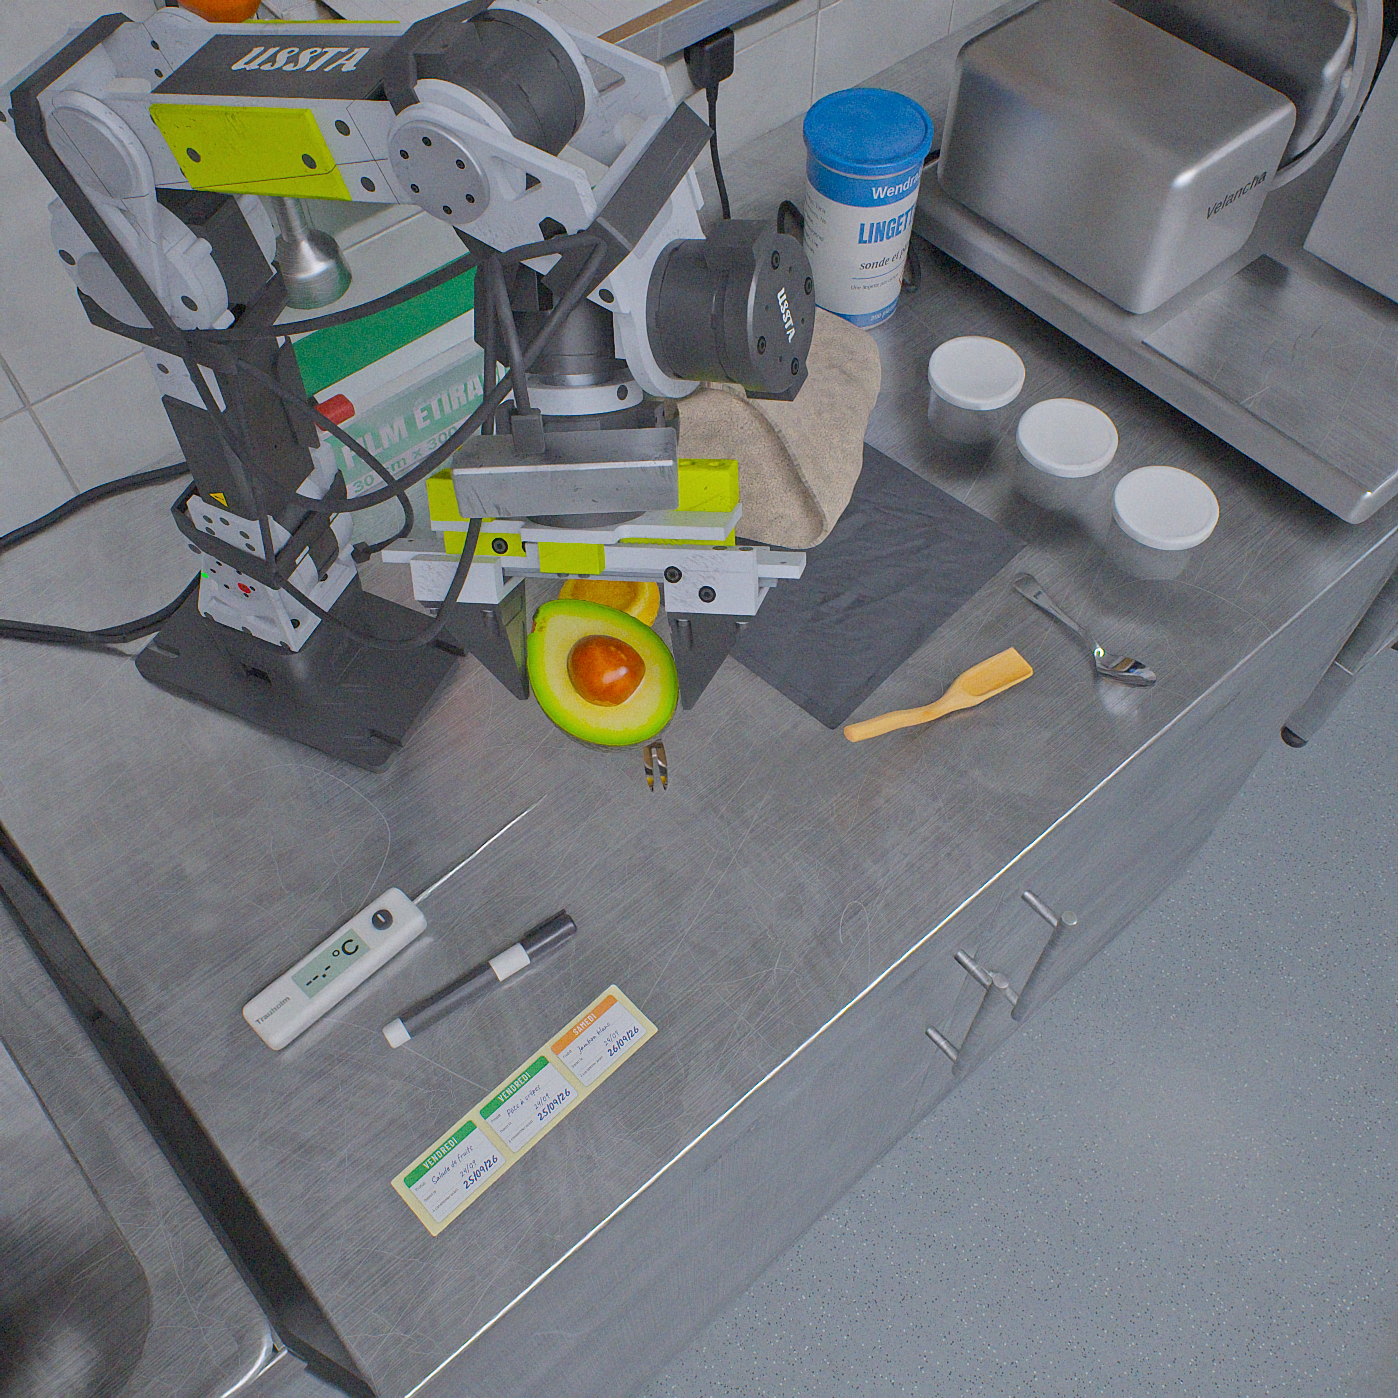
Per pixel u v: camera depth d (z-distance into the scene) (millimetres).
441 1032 845
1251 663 1020
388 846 916
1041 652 1006
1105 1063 1701
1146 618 1023
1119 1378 1508
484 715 974
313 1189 793
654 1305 1099
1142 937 1795
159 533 1067
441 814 930
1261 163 1058
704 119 1307
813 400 1011
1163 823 1288
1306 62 1057
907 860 911
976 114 1114
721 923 885
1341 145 1244
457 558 645
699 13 979
